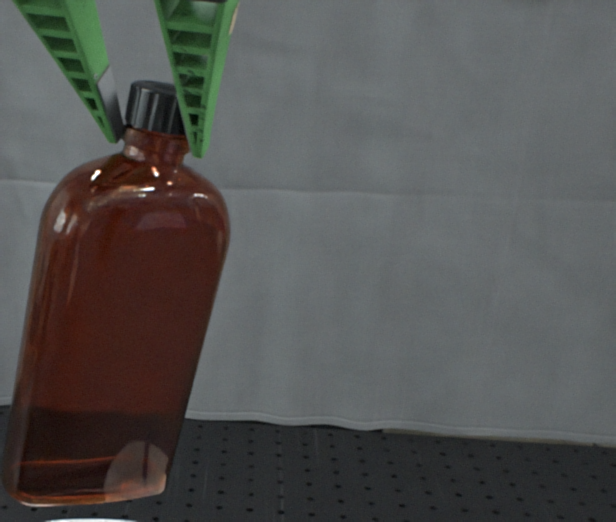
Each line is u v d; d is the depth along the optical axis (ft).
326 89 2.497
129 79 2.570
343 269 2.714
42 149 2.669
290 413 2.897
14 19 2.548
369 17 2.428
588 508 2.460
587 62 2.391
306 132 2.547
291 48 2.479
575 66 2.398
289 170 2.605
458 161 2.547
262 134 2.577
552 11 2.351
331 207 2.635
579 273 2.628
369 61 2.473
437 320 2.739
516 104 2.451
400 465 2.675
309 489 2.540
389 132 2.521
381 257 2.661
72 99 2.591
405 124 2.506
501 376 2.775
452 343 2.752
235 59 2.493
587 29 2.359
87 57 1.215
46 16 1.212
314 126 2.537
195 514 2.413
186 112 1.220
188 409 2.947
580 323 2.687
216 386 2.898
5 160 2.715
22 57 2.583
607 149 2.484
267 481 2.580
